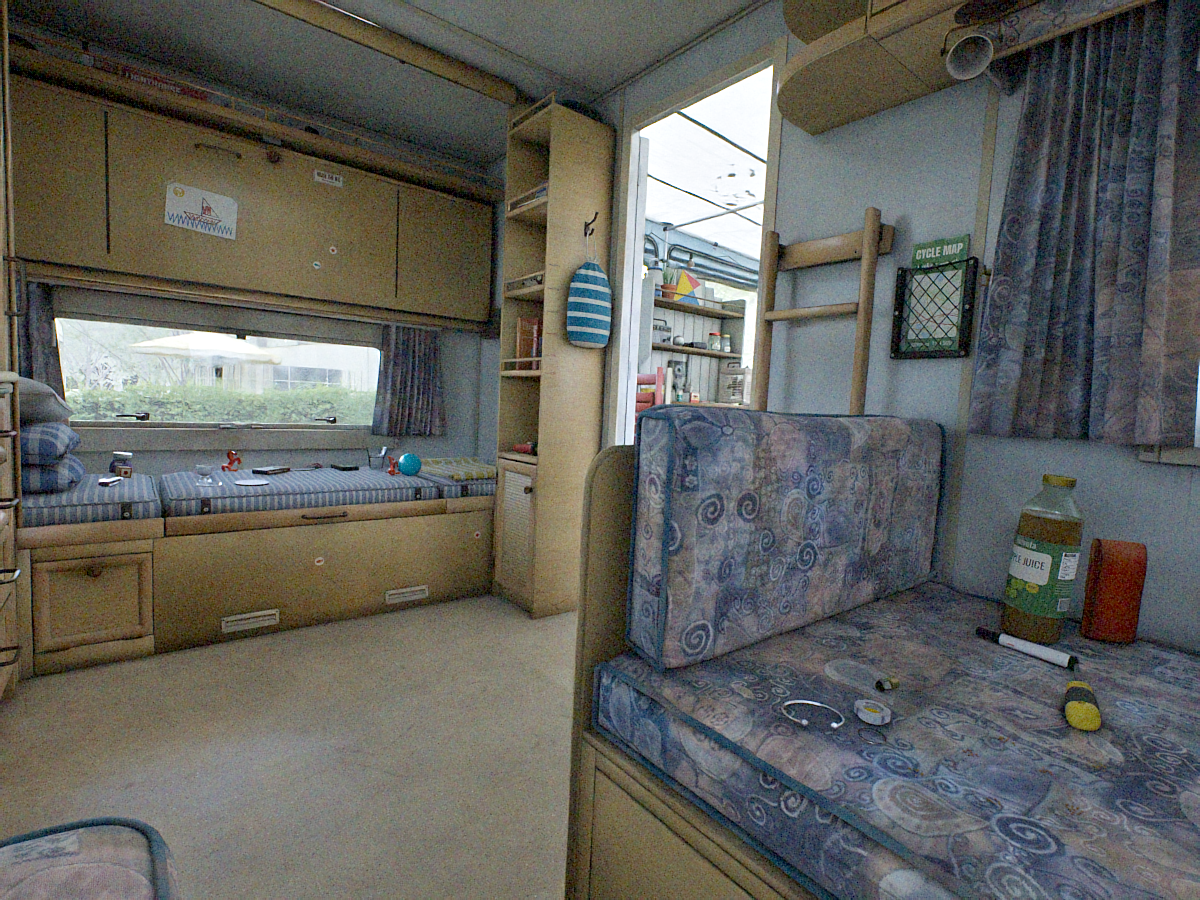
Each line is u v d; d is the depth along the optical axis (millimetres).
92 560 1602
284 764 1241
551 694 1592
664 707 722
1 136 1402
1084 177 1046
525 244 2304
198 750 1274
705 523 786
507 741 1363
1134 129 950
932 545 1282
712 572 804
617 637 860
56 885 381
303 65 2105
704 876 654
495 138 2620
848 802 556
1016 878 470
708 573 799
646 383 3345
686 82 1889
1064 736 682
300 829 1060
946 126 1292
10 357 1457
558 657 1824
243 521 1817
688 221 3619
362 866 984
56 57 1788
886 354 1400
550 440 2100
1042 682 805
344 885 944
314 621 1977
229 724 1377
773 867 598
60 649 1581
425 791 1178
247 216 2187
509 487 2265
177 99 1977
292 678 1610
